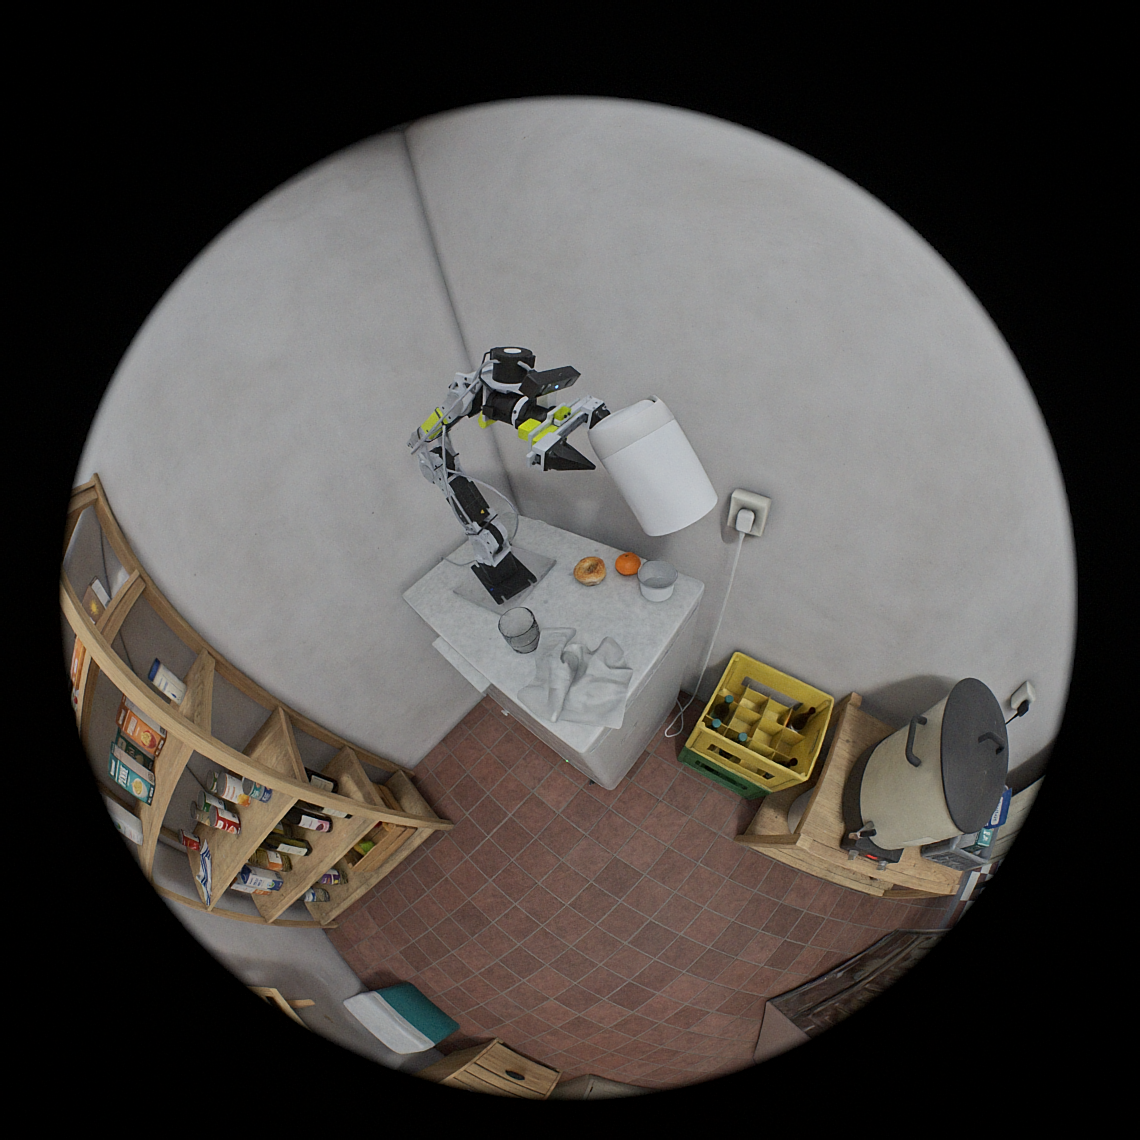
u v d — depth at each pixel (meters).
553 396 0.414
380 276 0.429
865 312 0.164
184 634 0.381
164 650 0.329
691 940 0.622
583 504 0.999
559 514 1.124
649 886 0.848
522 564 0.899
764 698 0.973
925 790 0.215
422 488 0.921
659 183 0.153
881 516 0.383
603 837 1.036
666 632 0.685
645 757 1.245
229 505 0.449
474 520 0.723
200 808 0.301
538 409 0.420
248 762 0.377
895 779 0.320
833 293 0.180
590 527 1.059
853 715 0.635
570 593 0.822
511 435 0.974
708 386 0.481
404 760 1.295
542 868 0.973
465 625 0.816
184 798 0.309
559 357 0.634
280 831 0.605
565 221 0.306
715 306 0.343
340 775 0.862
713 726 0.834
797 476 0.482
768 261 0.208
